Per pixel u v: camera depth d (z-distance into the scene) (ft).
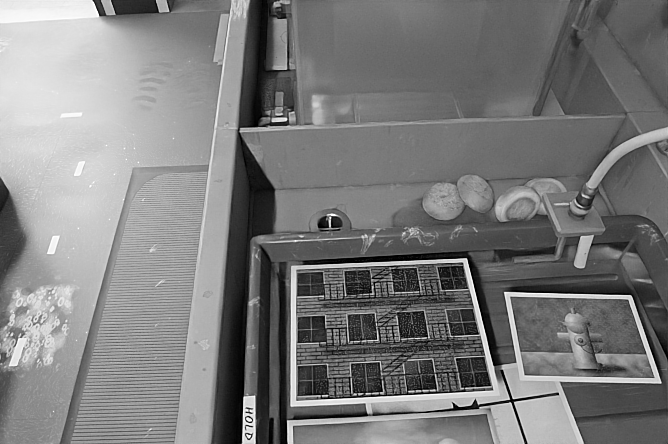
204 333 1.981
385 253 2.469
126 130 7.247
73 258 5.890
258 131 2.729
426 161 2.973
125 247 5.968
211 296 2.083
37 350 5.184
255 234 2.889
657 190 2.559
